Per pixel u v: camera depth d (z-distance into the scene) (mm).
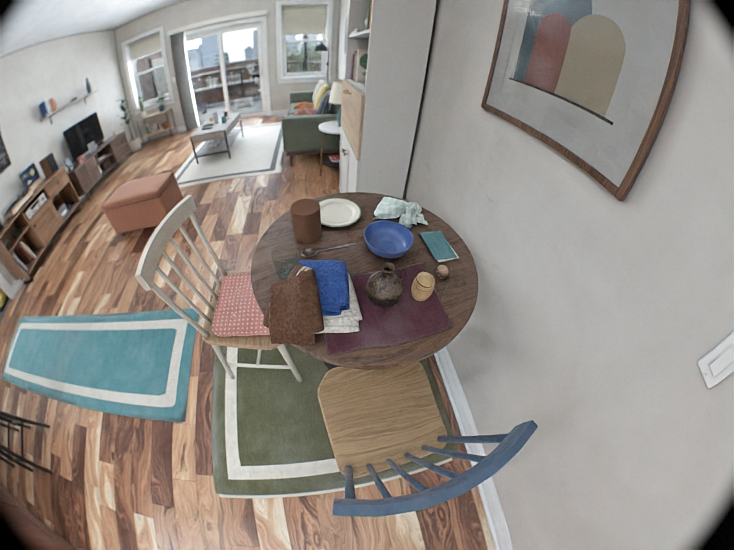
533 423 372
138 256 1710
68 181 1812
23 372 679
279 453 964
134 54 2568
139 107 3434
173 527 564
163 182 1784
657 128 215
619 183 346
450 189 1112
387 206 986
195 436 937
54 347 961
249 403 1112
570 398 511
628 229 353
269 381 1209
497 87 648
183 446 884
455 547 659
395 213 984
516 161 679
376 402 787
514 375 767
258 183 2559
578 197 481
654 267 293
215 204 2261
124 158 3371
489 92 693
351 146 1588
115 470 648
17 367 663
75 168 1960
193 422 984
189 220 2072
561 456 493
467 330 1084
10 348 708
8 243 874
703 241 171
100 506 444
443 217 1214
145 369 1108
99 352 1083
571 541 305
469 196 973
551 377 595
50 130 1402
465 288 778
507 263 796
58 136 1609
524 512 568
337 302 640
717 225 134
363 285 755
